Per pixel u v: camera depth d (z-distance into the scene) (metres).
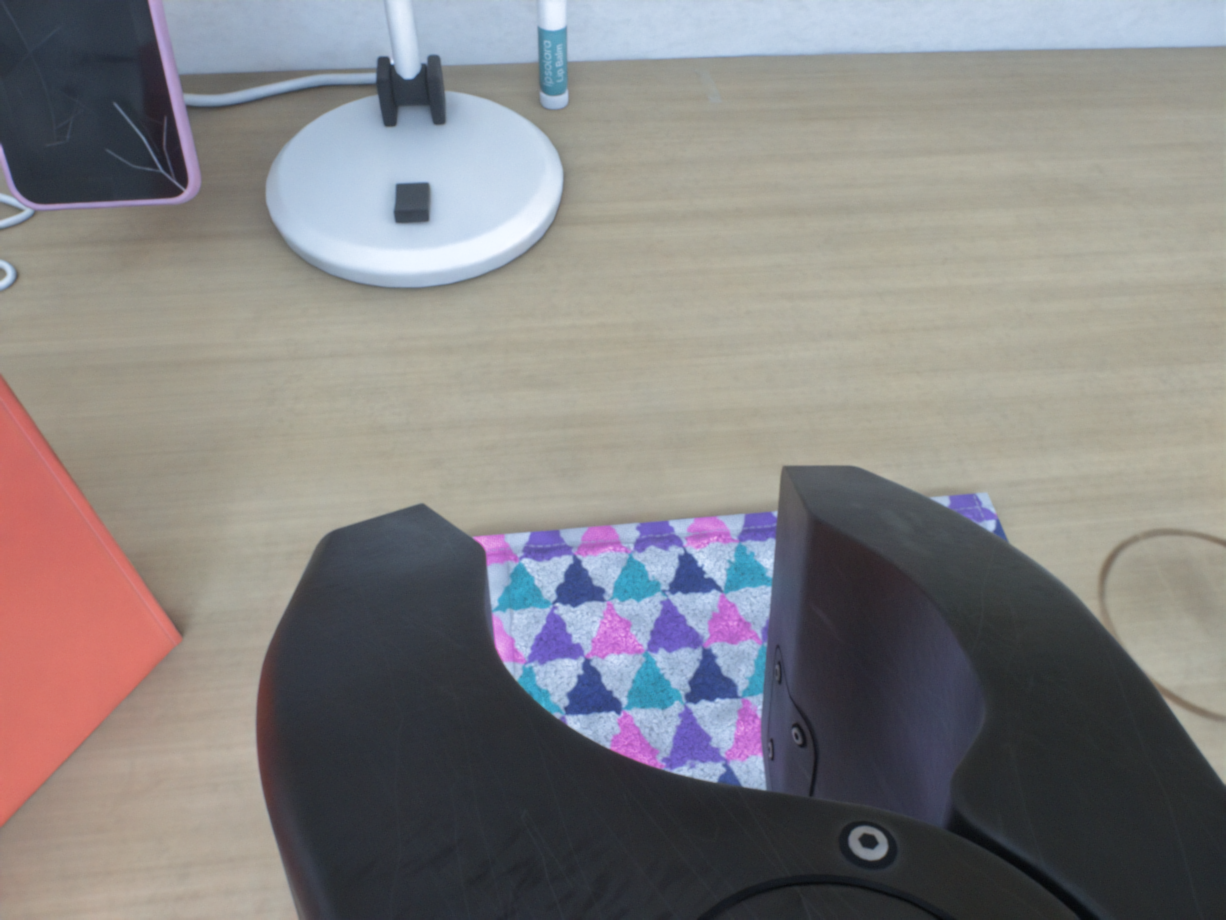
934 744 0.102
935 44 0.588
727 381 0.406
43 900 0.271
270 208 0.444
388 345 0.411
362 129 0.475
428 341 0.413
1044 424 0.398
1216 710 0.322
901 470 0.380
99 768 0.295
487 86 0.538
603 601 0.333
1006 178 0.504
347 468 0.370
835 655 0.126
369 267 0.421
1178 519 0.371
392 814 0.076
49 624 0.264
